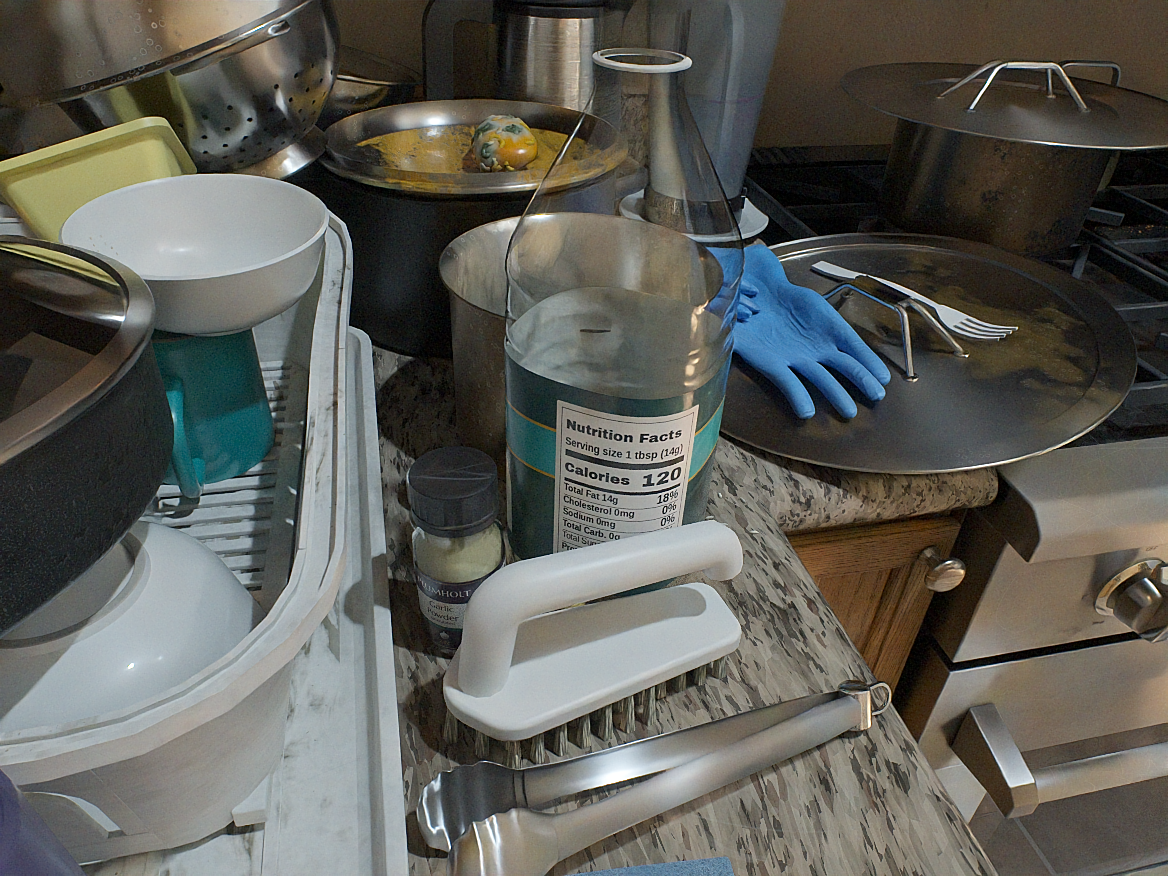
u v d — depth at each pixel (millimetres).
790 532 605
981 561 608
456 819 338
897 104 772
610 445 366
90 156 463
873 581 641
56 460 260
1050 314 660
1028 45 1078
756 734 356
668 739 368
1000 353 627
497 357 486
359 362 624
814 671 423
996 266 731
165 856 330
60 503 263
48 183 460
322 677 403
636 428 359
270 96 537
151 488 313
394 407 606
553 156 725
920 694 705
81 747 229
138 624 326
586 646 385
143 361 314
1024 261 723
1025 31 1066
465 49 929
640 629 394
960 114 750
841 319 654
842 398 586
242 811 328
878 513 562
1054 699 726
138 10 456
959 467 527
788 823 356
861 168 1023
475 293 580
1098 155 756
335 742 374
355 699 393
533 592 335
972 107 776
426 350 657
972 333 647
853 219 1028
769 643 437
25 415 248
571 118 745
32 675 304
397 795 333
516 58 775
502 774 343
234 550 449
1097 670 713
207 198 481
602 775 359
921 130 793
